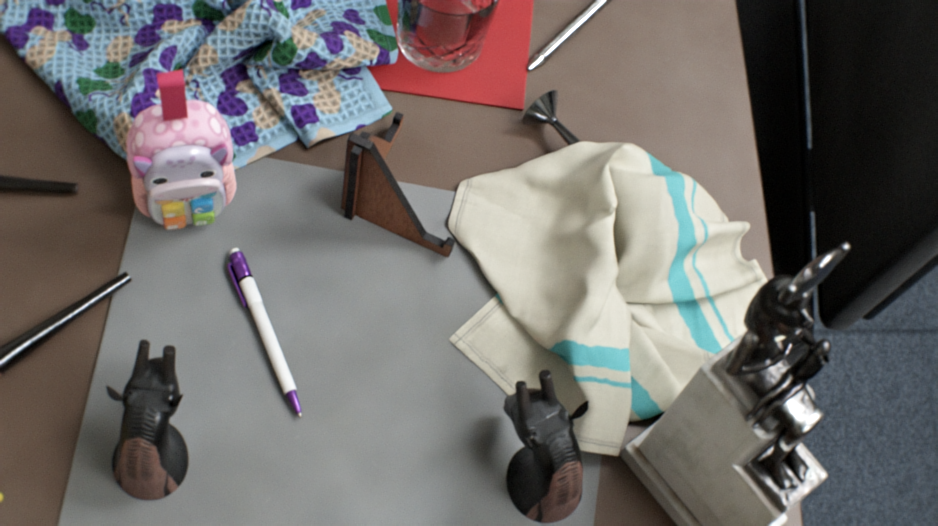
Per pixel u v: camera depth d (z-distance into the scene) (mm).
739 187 1217
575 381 1090
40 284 1114
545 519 1081
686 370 1133
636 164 1167
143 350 999
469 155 1199
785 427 931
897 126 1337
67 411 1078
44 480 1056
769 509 973
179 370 1099
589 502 1096
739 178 1220
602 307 1107
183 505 1060
